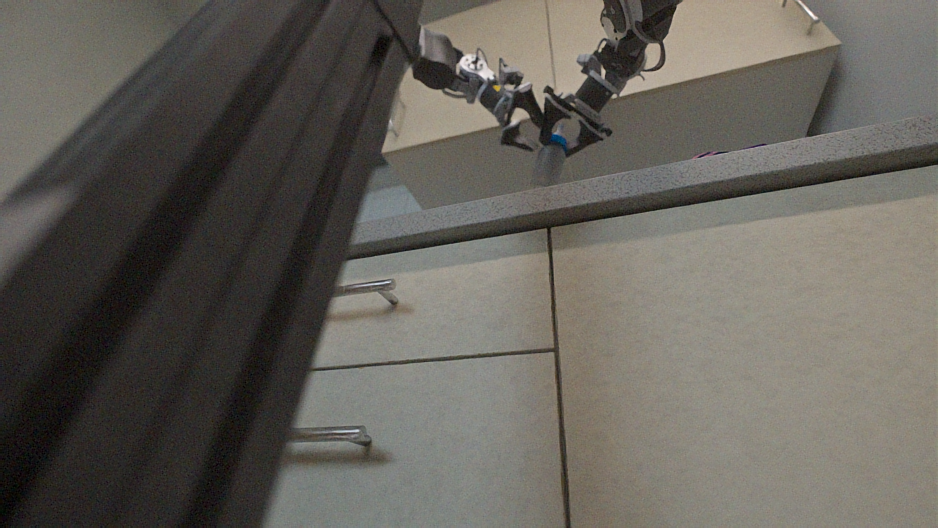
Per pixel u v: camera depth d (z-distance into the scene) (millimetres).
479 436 339
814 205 368
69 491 59
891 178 361
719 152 416
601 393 330
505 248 448
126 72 1528
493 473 319
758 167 385
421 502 323
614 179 430
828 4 877
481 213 461
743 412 293
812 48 821
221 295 86
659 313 354
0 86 1189
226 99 98
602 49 560
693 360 323
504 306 405
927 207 337
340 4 152
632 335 349
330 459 367
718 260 365
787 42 854
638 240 403
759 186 393
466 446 337
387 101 167
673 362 327
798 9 905
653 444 298
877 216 345
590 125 721
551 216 439
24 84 1241
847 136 375
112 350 73
